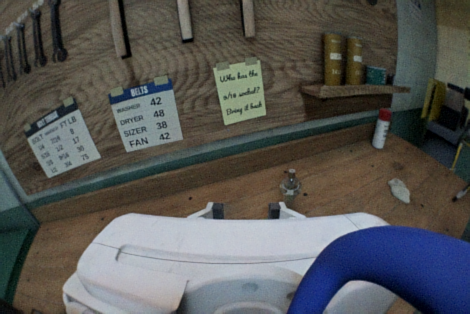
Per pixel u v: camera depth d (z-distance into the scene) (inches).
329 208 19.68
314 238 3.63
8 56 6.79
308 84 23.28
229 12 15.77
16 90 9.93
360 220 4.08
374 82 22.78
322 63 22.05
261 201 22.26
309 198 21.58
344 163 26.66
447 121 23.40
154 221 4.35
